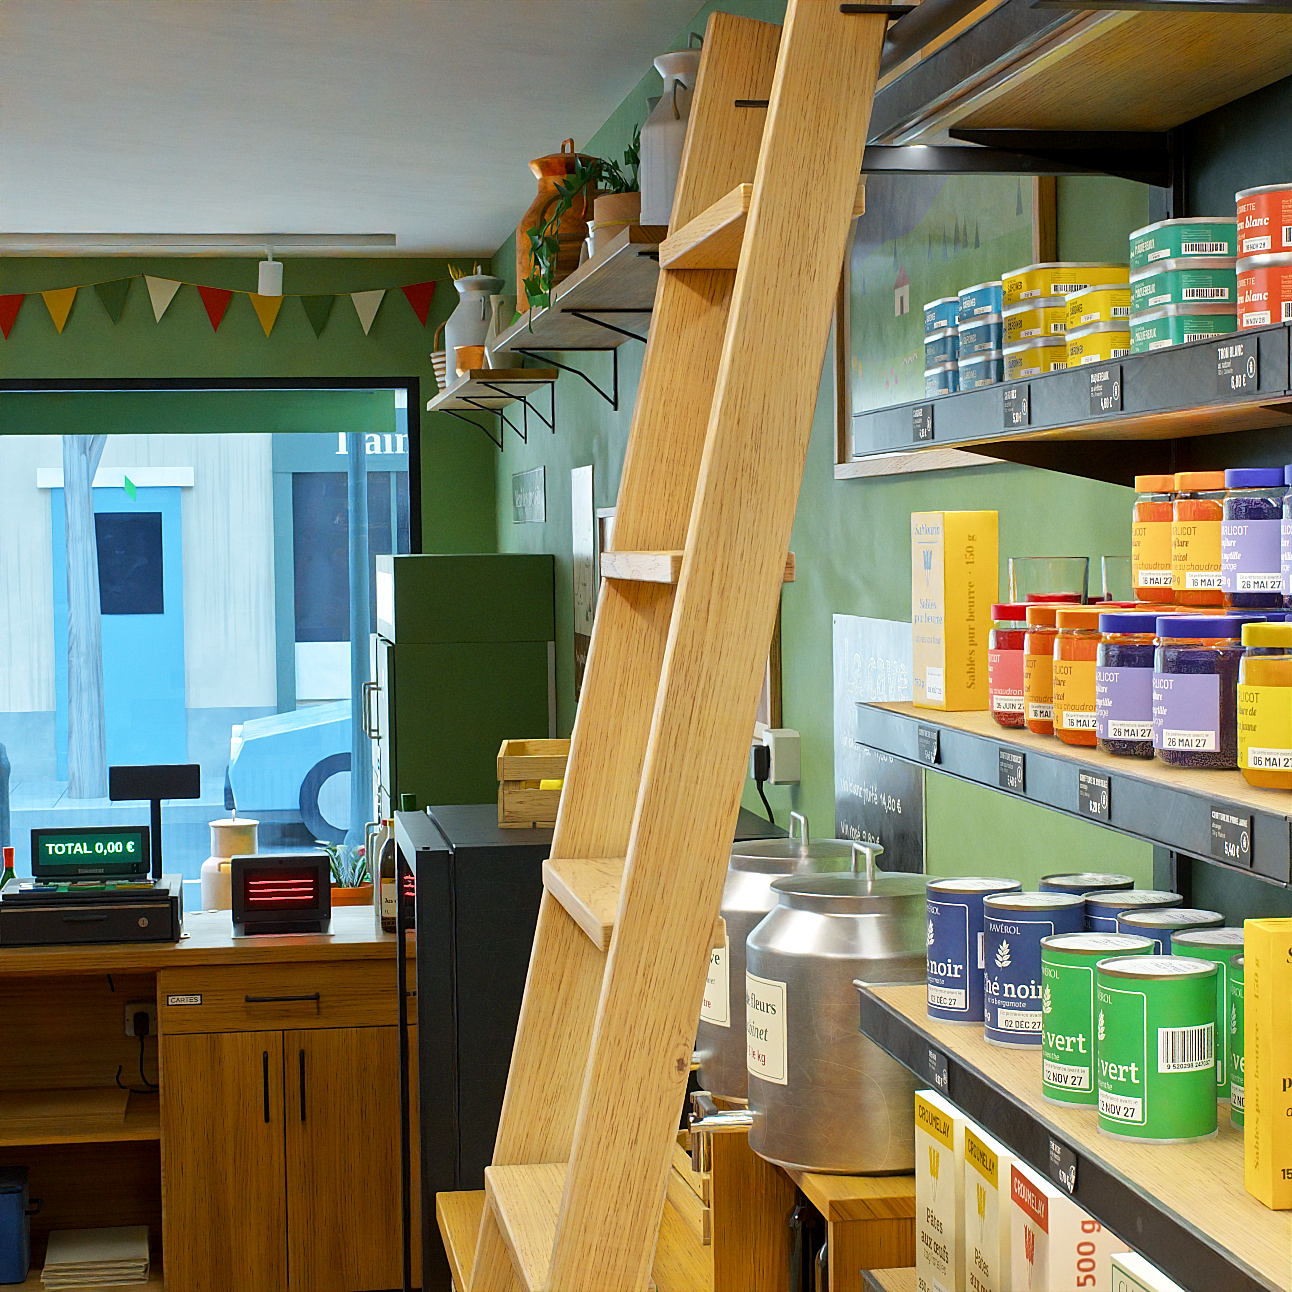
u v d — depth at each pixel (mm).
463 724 7177
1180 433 2175
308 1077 6028
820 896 2540
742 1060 2841
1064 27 1815
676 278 2213
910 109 2133
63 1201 6531
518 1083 2220
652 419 2215
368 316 8801
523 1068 2220
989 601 2222
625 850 2226
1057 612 1837
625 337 5612
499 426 8706
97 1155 6539
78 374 8694
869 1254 2450
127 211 7506
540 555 7190
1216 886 2252
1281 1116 1572
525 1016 2219
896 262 3316
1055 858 2732
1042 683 1910
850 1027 2510
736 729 1828
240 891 6326
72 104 5671
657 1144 1832
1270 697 1487
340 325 8816
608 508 5946
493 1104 3786
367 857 7789
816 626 3870
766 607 1828
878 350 3420
